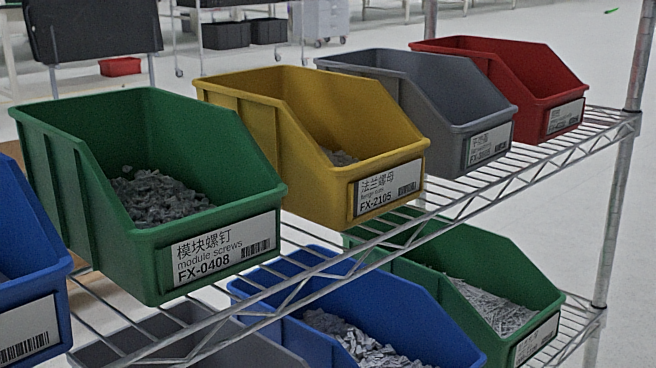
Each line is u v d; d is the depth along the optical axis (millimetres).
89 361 835
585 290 2372
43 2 4324
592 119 1041
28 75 6237
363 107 741
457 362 951
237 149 591
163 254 481
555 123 907
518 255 1120
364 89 734
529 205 3143
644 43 1023
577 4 13538
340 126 773
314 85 789
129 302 2291
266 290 522
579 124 959
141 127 696
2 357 404
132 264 491
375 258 1105
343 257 581
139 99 688
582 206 3131
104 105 662
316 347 868
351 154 771
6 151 2249
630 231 2860
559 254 2647
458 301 997
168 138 678
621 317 2203
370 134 742
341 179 605
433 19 1288
